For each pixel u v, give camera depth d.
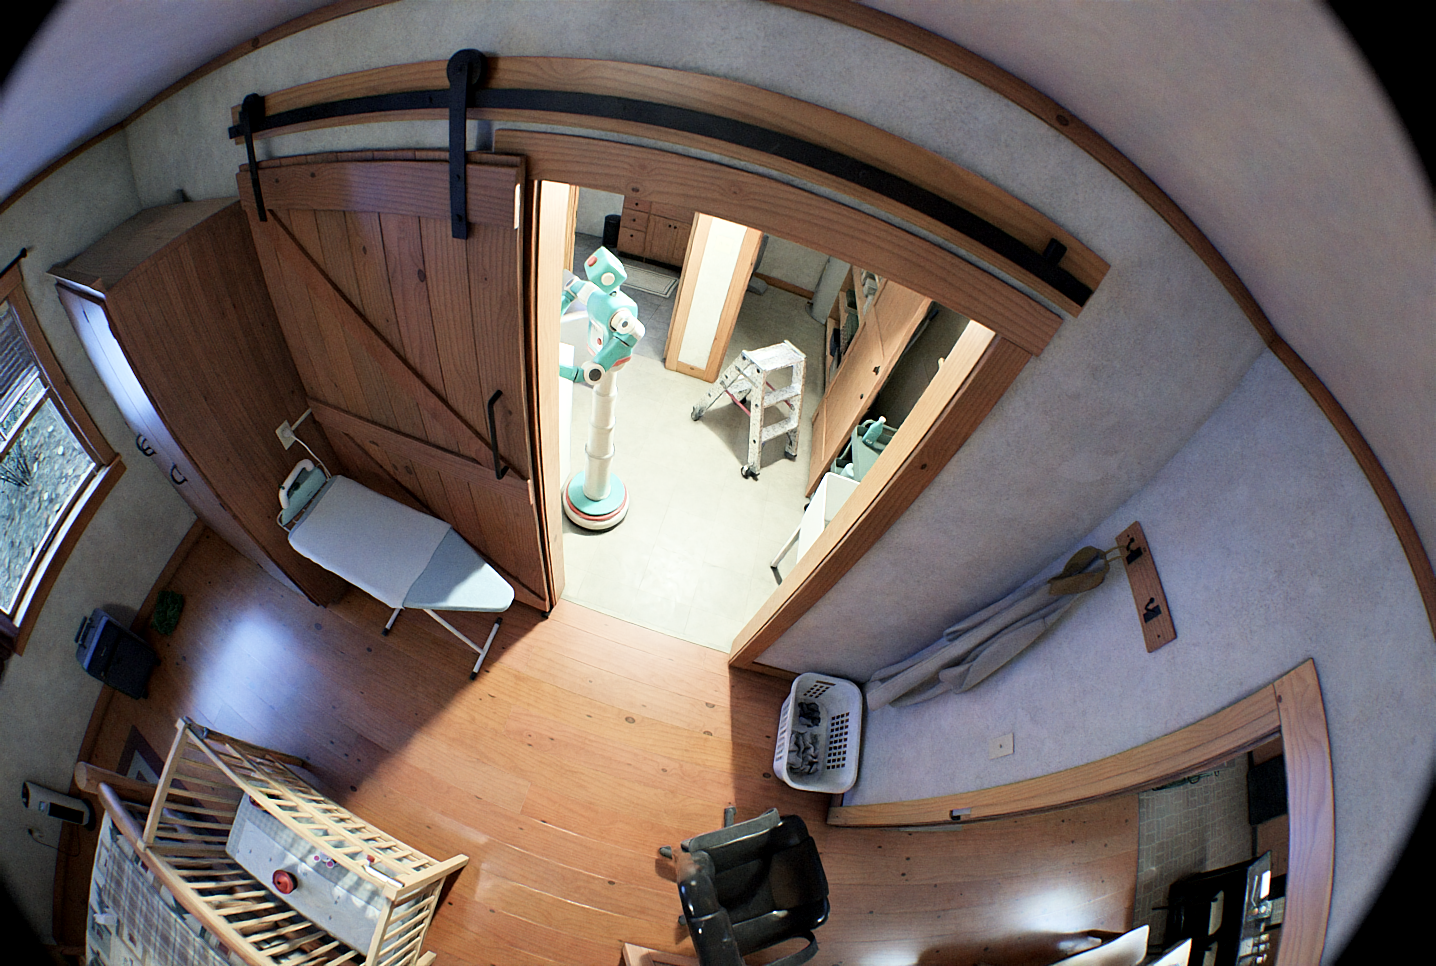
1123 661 0.774
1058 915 1.412
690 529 2.798
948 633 1.496
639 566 2.568
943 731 1.408
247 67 0.462
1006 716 1.131
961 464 1.023
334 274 0.943
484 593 1.393
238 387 1.059
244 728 1.375
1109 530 0.970
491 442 1.221
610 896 1.467
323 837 0.807
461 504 1.667
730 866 1.278
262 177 0.689
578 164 0.699
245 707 1.441
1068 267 0.588
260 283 0.999
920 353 2.792
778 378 3.992
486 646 2.060
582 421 3.167
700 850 1.301
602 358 1.634
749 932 1.106
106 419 0.986
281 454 1.371
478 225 0.793
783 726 2.141
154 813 0.485
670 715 2.081
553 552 1.925
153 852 0.393
